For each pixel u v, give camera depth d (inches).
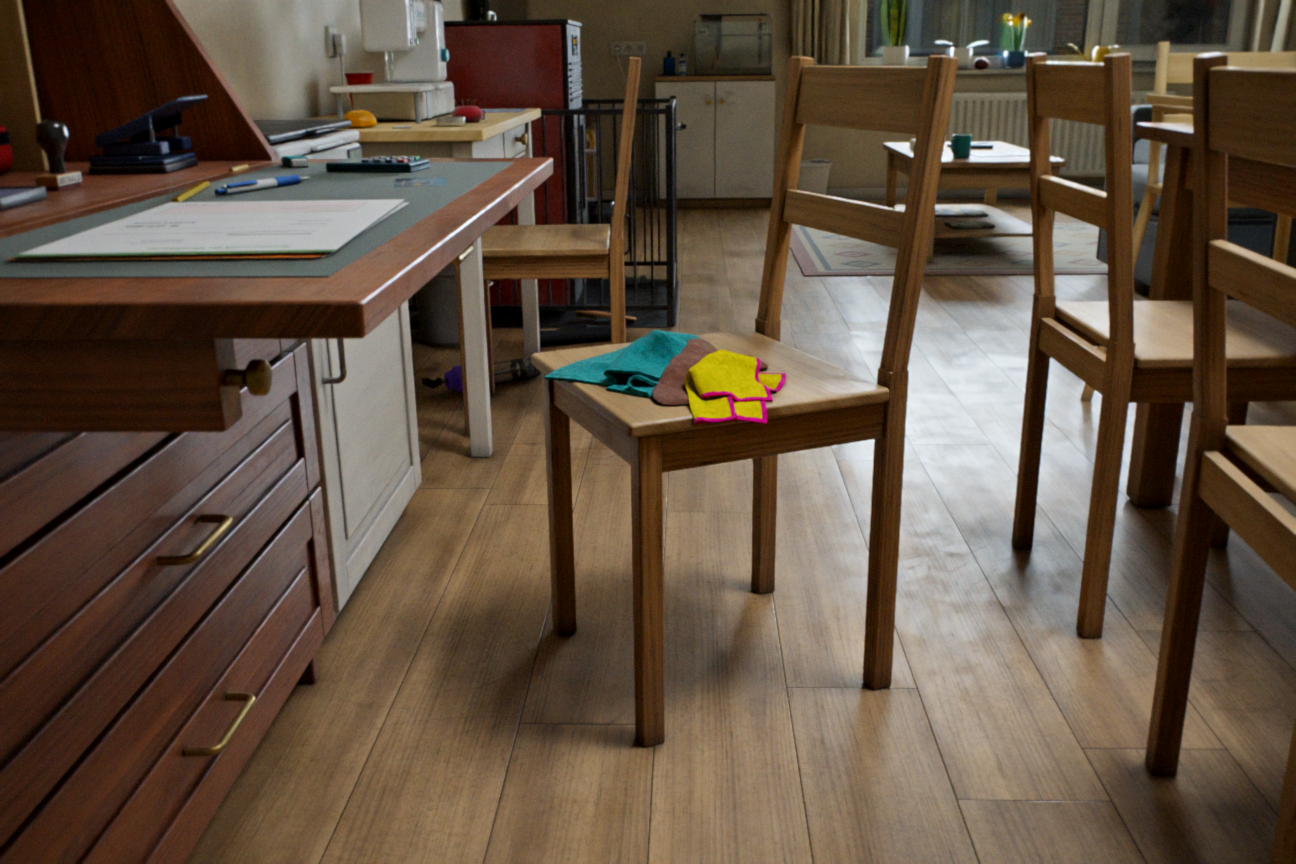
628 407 58.92
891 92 61.96
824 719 64.74
